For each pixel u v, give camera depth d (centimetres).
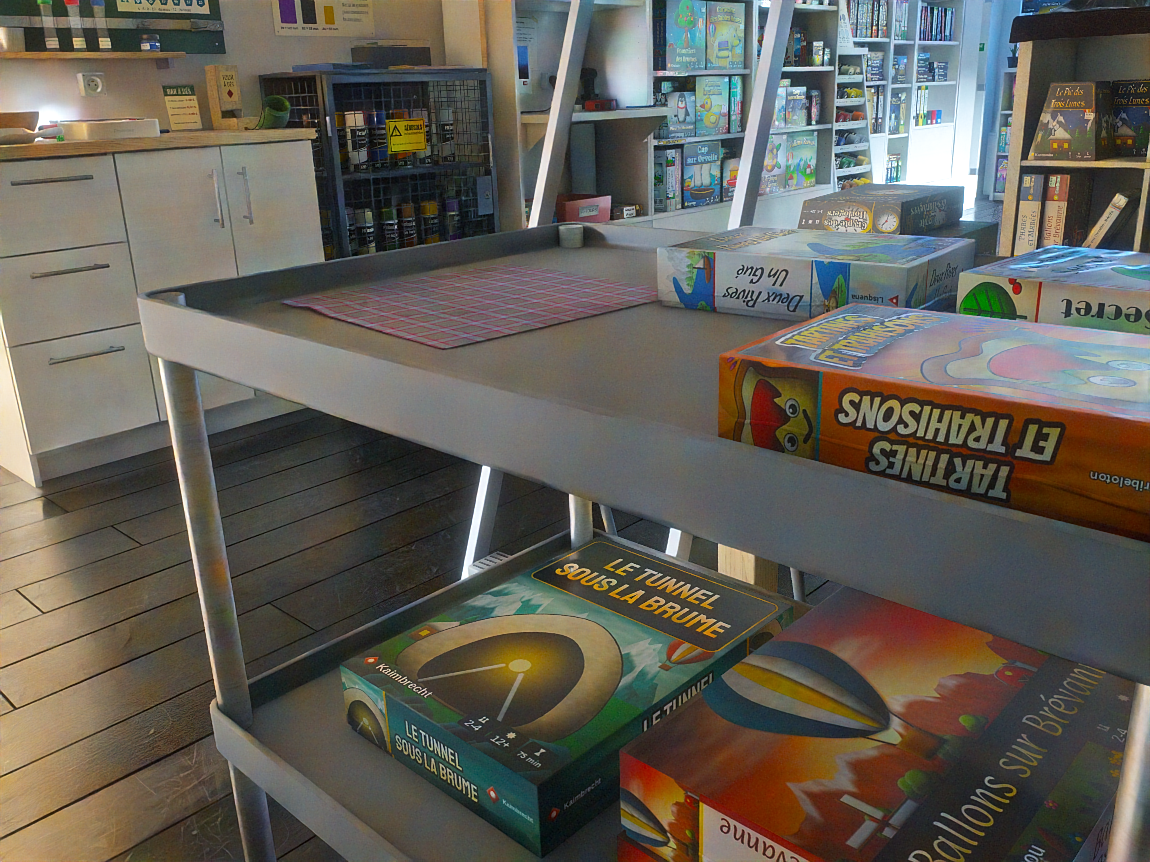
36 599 210.1
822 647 67.3
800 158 528.4
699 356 57.3
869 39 636.1
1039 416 33.4
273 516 247.8
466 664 78.3
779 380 39.6
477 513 170.2
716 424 45.7
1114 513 32.7
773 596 95.5
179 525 244.5
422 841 68.5
